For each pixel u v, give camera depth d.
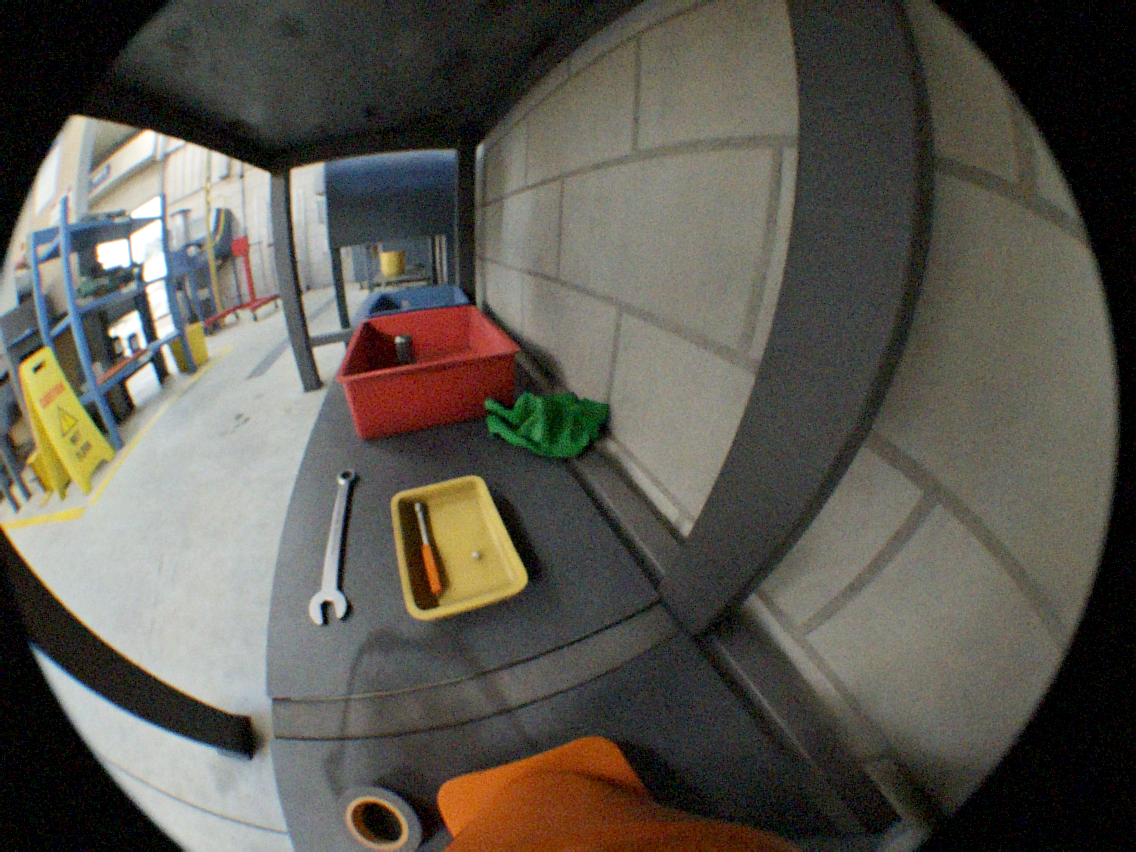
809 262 0.104
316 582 0.238
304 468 0.375
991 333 0.054
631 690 0.186
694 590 0.219
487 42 0.288
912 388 0.116
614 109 0.291
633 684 0.190
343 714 0.143
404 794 0.096
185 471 0.549
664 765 0.128
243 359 1.319
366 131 0.617
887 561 0.133
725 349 0.269
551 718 0.167
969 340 0.070
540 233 0.584
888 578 0.129
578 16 0.214
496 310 0.996
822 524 0.192
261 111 0.274
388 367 0.670
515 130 0.585
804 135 0.077
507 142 0.646
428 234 1.049
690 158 0.231
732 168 0.197
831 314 0.102
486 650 0.214
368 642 0.201
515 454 0.437
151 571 0.271
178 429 0.709
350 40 0.188
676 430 0.355
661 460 0.389
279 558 0.248
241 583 0.361
